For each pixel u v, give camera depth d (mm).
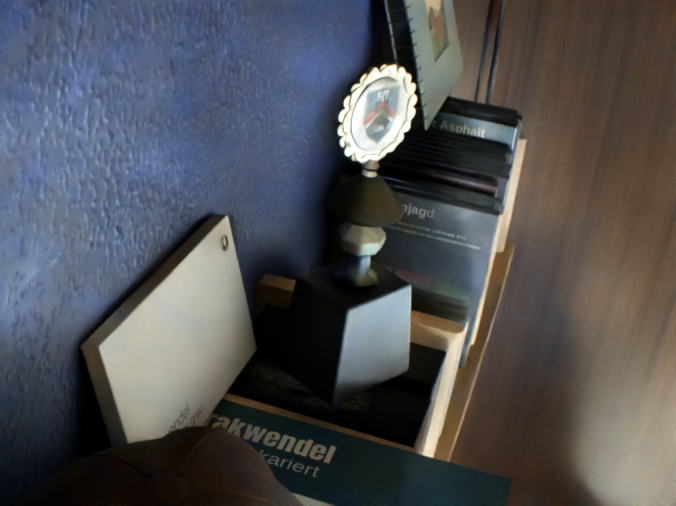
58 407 469
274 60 636
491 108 975
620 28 1702
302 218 812
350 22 803
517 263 2124
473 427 2404
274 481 377
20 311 410
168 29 470
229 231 593
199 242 559
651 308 1854
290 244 796
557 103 1890
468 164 888
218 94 556
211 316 571
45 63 375
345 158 910
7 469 437
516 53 1932
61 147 405
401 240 850
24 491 459
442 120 965
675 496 1928
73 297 453
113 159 453
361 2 824
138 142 473
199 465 362
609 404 2019
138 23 439
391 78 523
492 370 2291
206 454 369
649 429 1943
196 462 363
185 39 492
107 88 428
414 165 883
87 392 496
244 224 665
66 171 414
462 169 879
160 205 520
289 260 807
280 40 637
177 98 503
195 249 553
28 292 412
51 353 447
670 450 1909
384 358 606
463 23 1982
